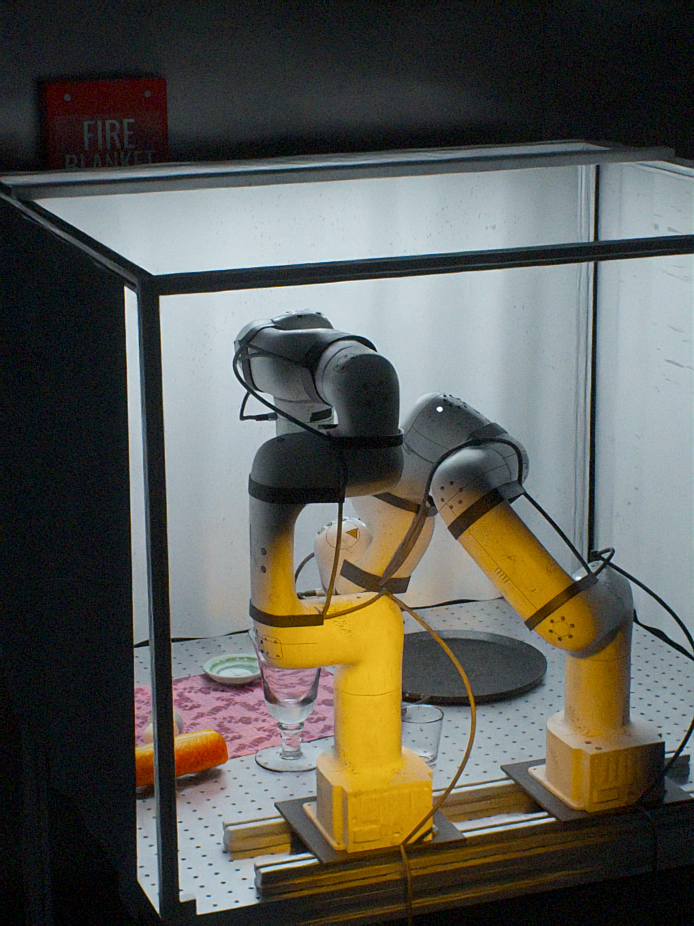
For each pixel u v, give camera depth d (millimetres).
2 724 3353
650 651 3204
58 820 3428
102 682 2521
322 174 2880
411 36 3323
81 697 2581
